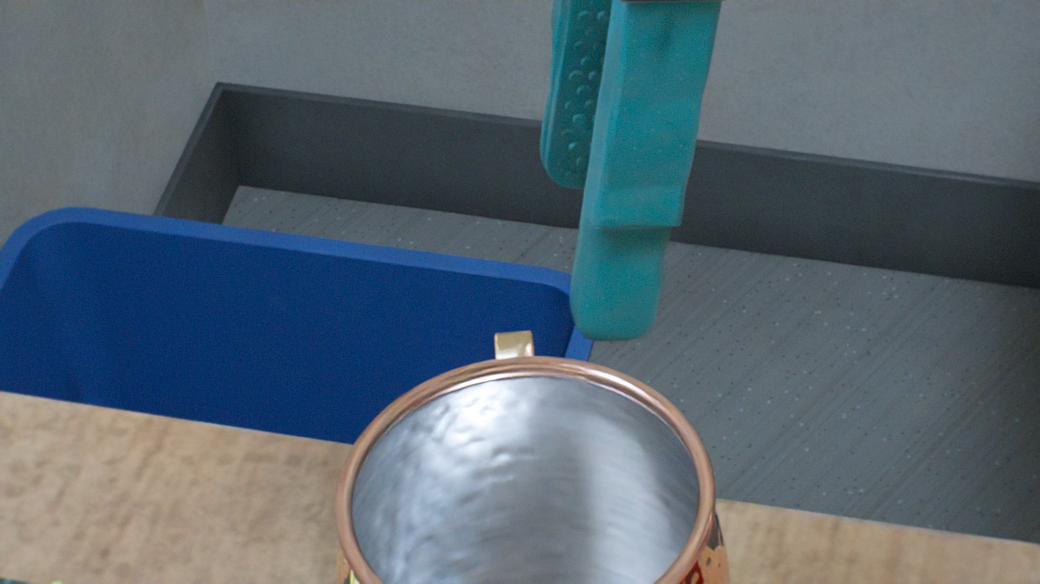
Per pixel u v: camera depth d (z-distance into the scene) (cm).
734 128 190.1
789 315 192.3
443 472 76.2
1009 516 179.2
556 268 196.7
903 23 180.6
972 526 178.9
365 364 154.6
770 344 190.6
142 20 183.2
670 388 188.4
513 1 187.1
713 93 188.5
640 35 55.9
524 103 193.1
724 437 185.2
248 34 194.8
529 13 187.5
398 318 151.8
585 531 78.1
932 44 181.2
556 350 150.2
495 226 199.9
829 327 191.3
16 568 82.8
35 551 83.2
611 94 57.4
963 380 187.4
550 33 188.3
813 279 194.5
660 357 190.4
